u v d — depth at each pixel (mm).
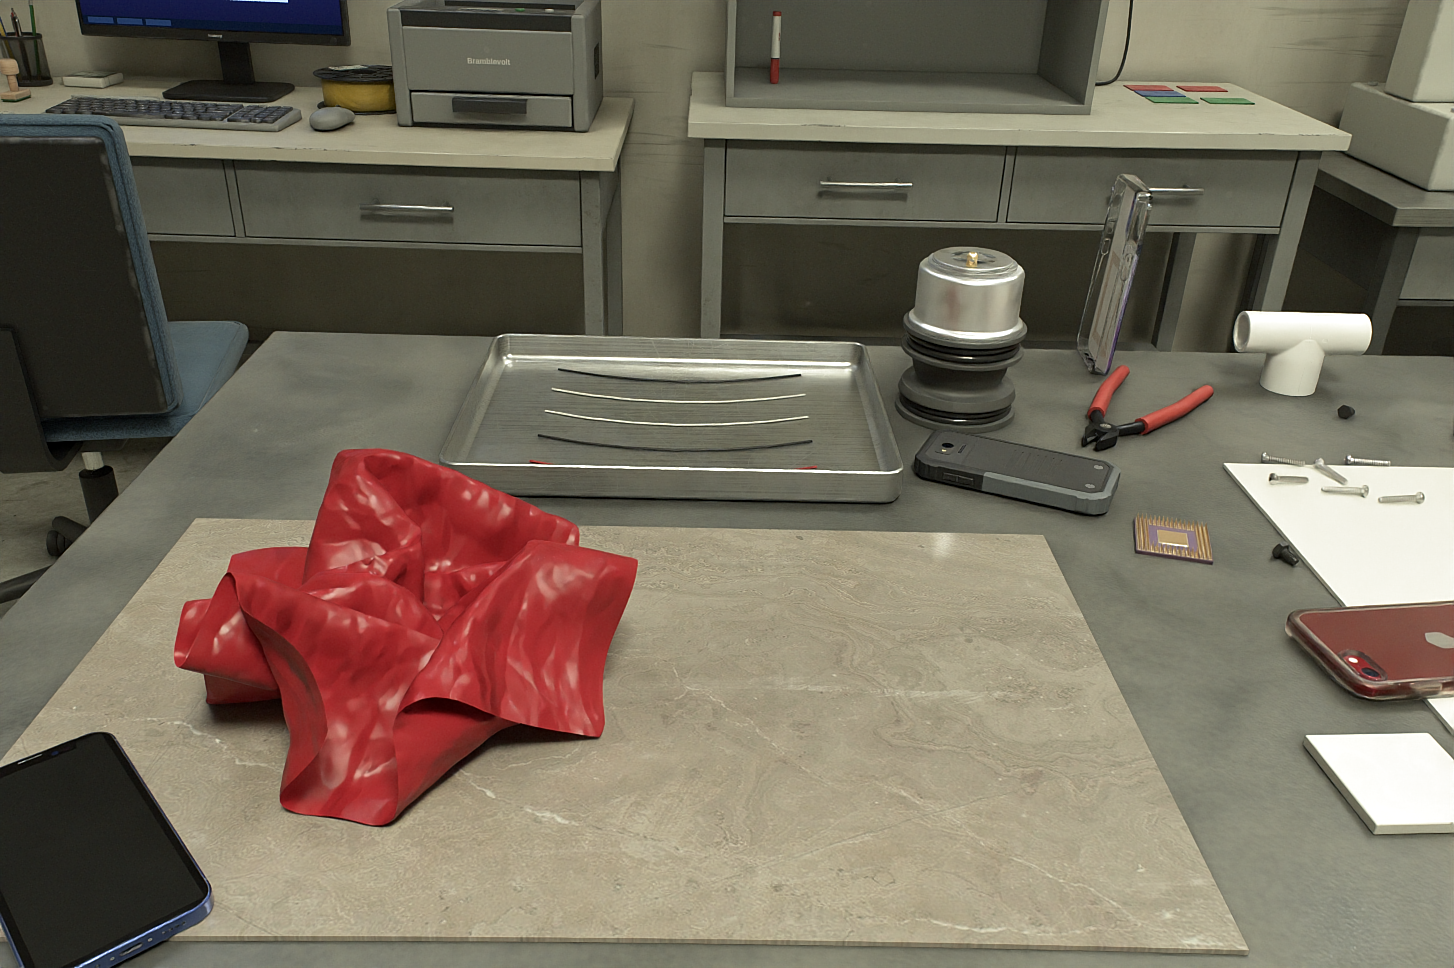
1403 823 529
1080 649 644
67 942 448
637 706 590
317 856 498
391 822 516
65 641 631
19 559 2318
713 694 600
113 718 573
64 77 2598
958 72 2670
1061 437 891
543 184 2236
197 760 548
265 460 822
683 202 2861
